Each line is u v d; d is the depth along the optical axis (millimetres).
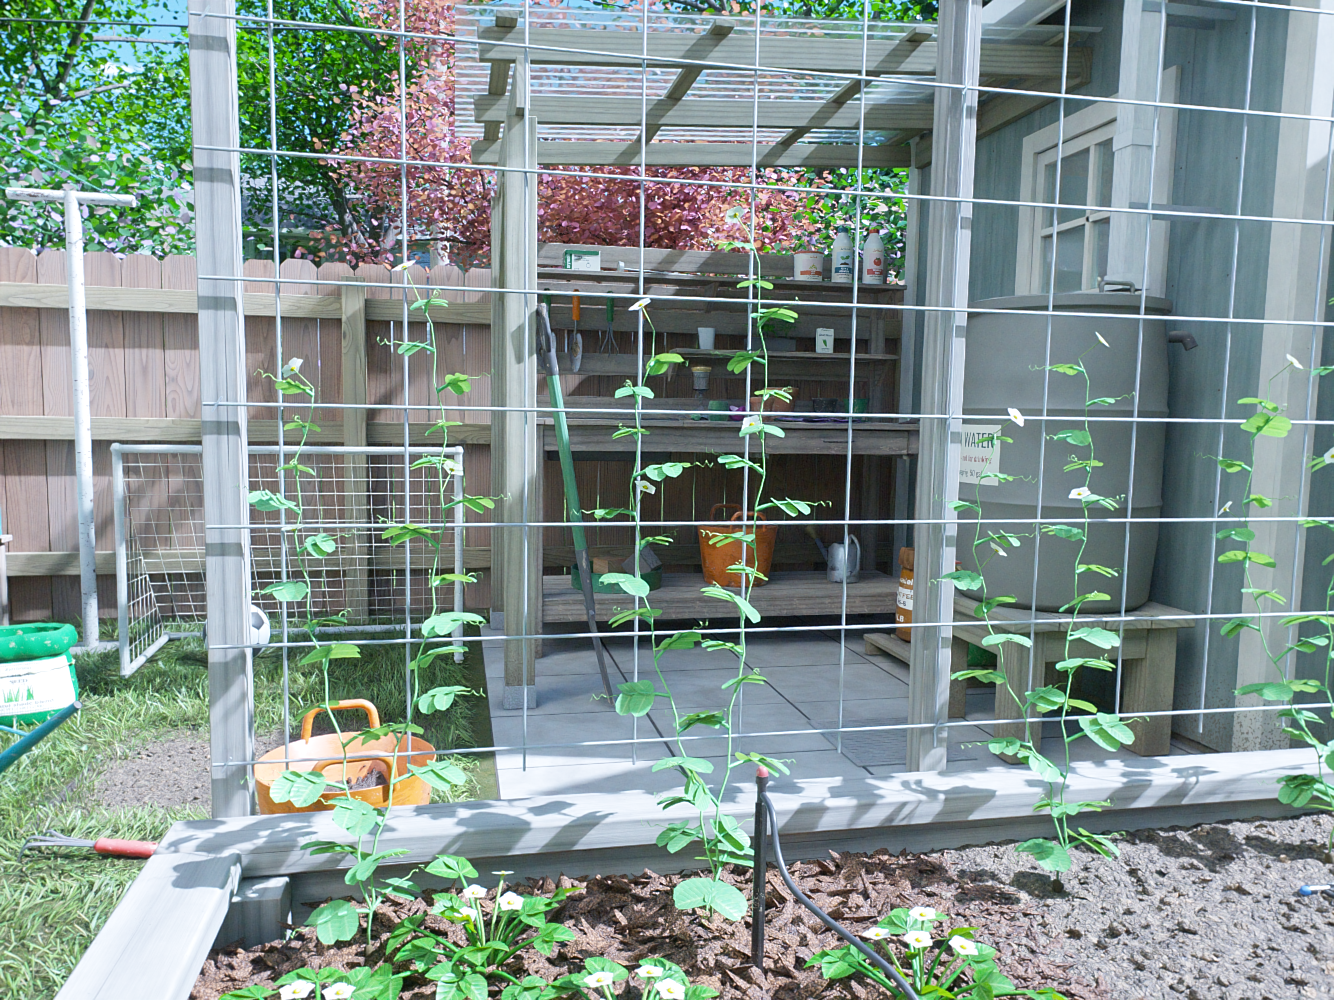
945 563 1242
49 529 3968
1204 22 2652
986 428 2657
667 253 4126
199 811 2208
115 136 14742
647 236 9637
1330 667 2539
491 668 3465
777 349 4096
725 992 900
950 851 1197
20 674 2755
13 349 3868
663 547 4458
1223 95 2630
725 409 3701
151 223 4870
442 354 4210
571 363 4059
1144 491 2577
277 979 904
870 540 4431
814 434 3760
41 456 3926
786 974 929
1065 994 895
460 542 3492
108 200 3541
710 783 2426
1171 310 2628
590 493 4404
